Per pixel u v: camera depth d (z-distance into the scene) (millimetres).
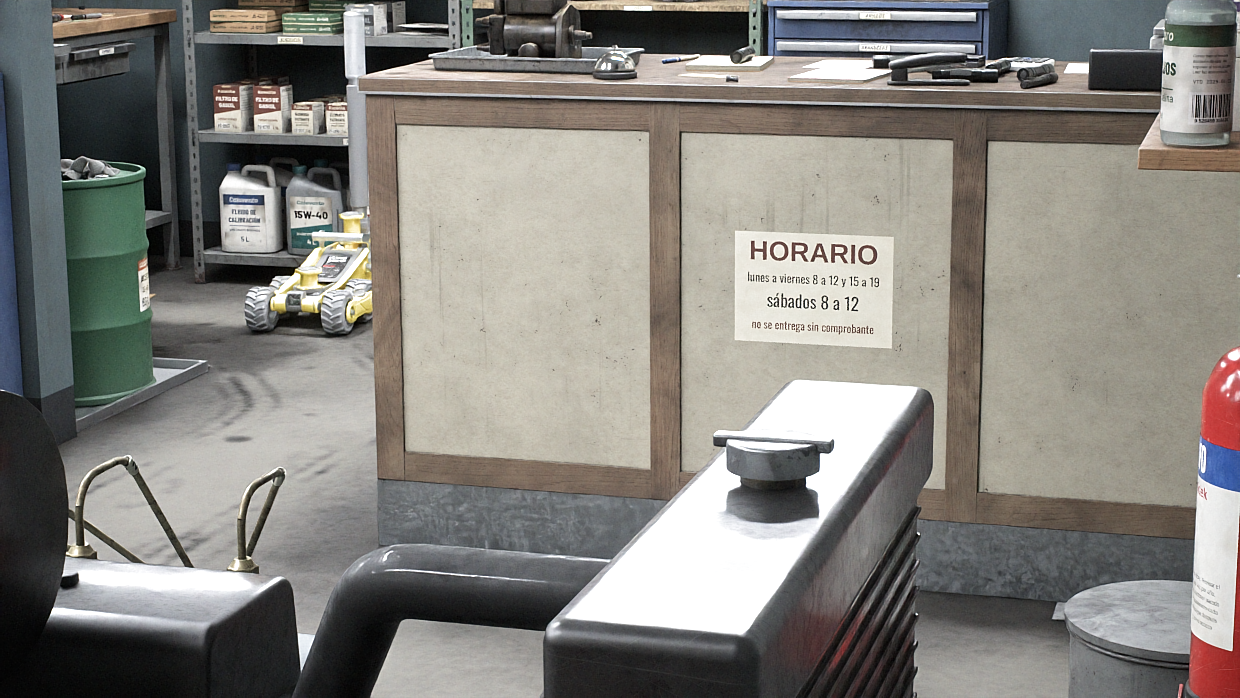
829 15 6676
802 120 4156
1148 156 2322
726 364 4300
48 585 1335
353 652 1307
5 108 5176
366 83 4372
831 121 4141
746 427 1478
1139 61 3983
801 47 6719
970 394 4170
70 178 5815
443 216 4404
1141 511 4124
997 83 4146
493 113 4325
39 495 1319
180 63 7838
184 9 7284
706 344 4303
